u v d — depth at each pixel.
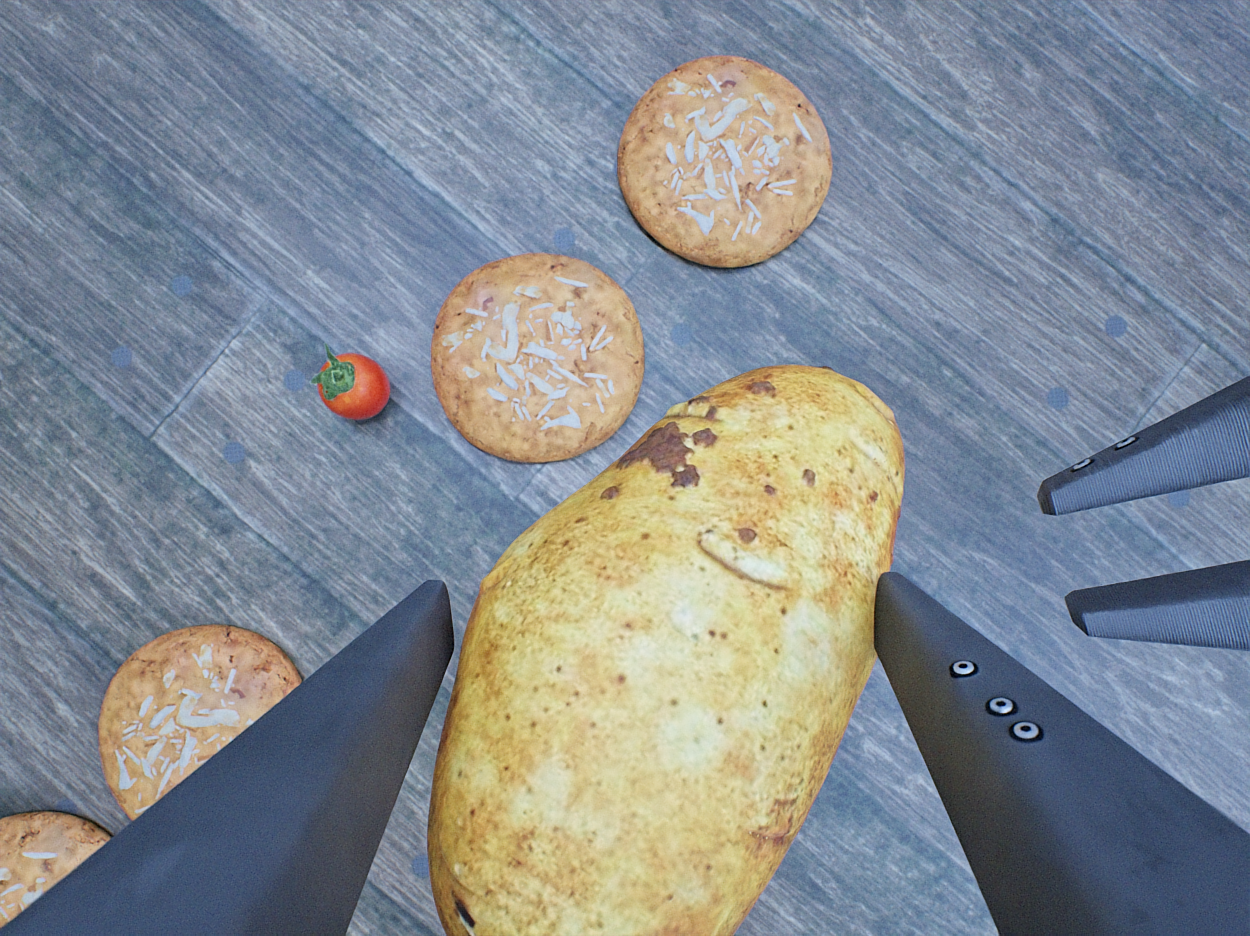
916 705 0.115
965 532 0.382
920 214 0.389
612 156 0.392
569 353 0.366
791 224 0.374
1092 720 0.093
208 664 0.364
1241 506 0.381
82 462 0.388
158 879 0.073
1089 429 0.383
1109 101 0.391
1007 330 0.386
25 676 0.384
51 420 0.390
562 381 0.366
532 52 0.395
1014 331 0.386
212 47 0.397
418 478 0.386
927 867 0.375
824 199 0.390
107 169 0.395
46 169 0.395
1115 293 0.386
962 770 0.097
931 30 0.393
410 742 0.115
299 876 0.080
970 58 0.392
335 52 0.396
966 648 0.109
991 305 0.387
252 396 0.389
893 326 0.387
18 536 0.387
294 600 0.384
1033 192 0.389
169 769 0.359
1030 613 0.380
